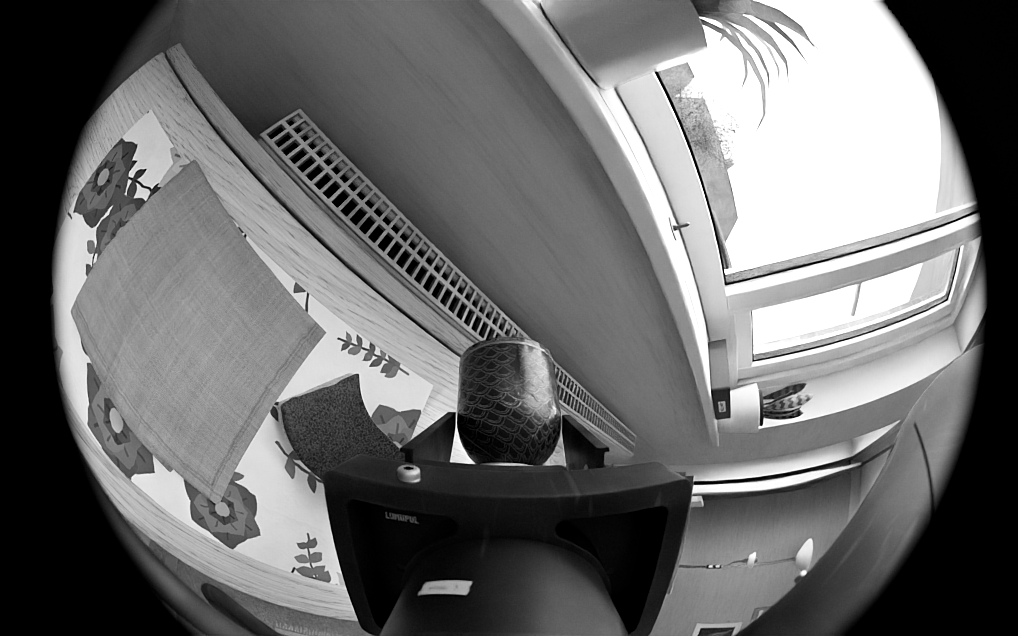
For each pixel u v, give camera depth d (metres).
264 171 0.165
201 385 0.103
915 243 0.155
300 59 0.191
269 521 0.112
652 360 0.477
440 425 0.124
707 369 0.430
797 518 1.042
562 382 0.508
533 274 0.390
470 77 0.205
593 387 0.629
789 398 0.531
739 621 0.705
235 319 0.134
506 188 0.294
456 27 0.168
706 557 1.358
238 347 0.133
